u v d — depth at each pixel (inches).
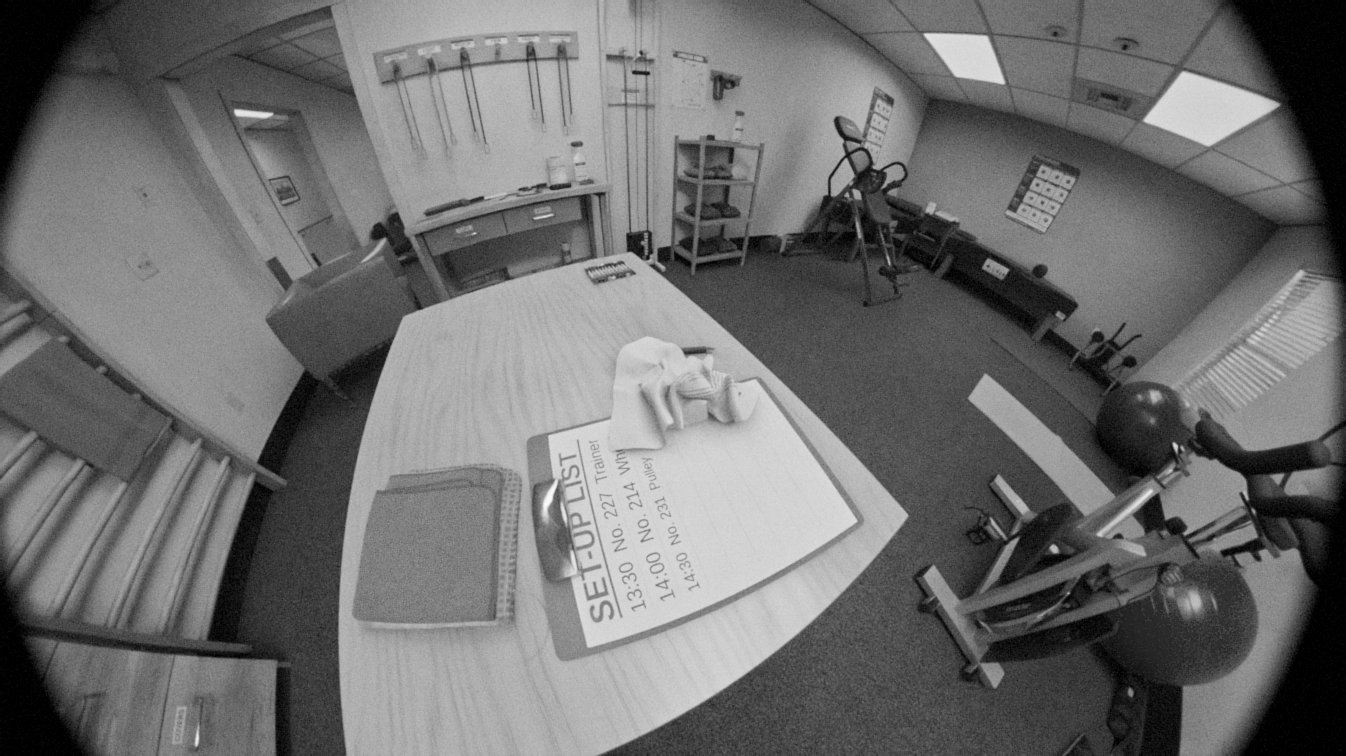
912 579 28.39
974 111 71.75
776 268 97.91
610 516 9.60
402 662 5.28
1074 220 55.11
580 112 53.19
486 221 48.85
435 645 5.93
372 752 3.06
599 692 5.73
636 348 15.46
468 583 6.92
